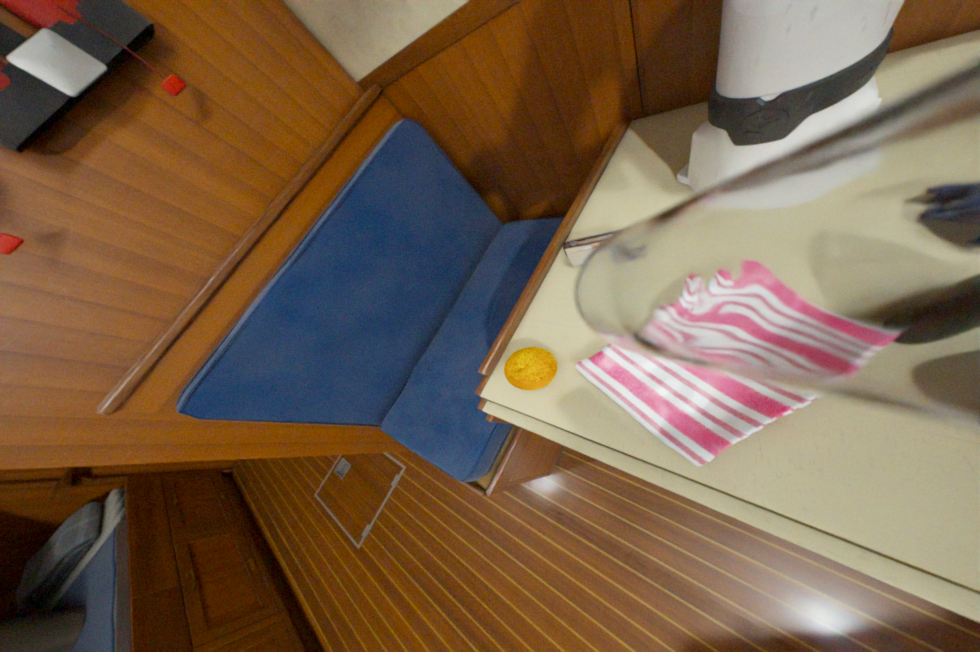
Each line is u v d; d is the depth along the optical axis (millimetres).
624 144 528
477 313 875
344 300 697
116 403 489
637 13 405
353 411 802
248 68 532
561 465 983
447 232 868
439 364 848
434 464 700
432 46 533
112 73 418
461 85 592
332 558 1259
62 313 457
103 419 520
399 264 781
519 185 830
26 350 442
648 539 790
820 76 244
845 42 223
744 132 298
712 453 254
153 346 504
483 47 510
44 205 420
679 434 276
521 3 435
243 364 582
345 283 687
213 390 557
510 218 1011
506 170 788
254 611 1131
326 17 545
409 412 816
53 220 429
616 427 320
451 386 784
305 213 625
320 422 740
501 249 950
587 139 620
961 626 528
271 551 1455
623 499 857
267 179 595
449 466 675
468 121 672
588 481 923
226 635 1017
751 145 309
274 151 590
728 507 267
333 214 625
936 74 328
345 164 655
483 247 1000
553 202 856
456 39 509
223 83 514
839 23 213
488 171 815
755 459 255
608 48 455
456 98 624
